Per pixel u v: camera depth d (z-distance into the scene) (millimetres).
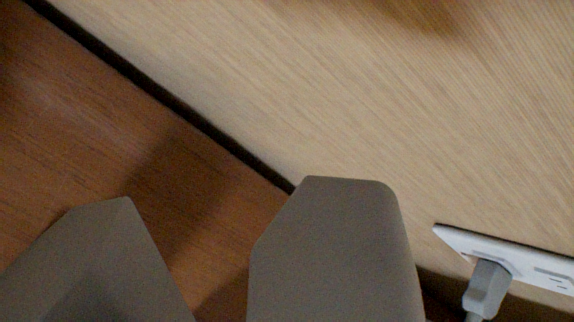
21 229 407
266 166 543
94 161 433
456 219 425
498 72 230
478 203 374
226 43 331
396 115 313
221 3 288
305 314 98
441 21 218
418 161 358
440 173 359
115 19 376
